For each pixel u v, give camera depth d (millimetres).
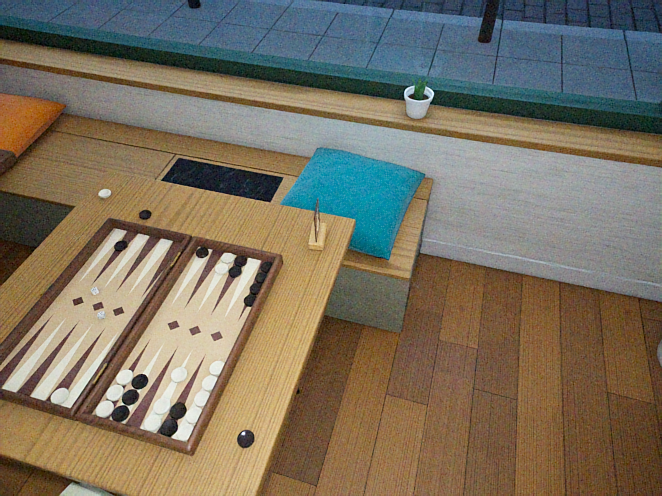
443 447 1546
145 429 835
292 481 1487
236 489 782
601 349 1765
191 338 957
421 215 1640
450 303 1904
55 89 1982
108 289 1040
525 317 1857
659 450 1537
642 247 1737
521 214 1776
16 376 913
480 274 1996
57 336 967
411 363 1737
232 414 862
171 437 832
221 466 805
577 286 1949
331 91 1735
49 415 869
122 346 920
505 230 1856
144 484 791
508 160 1620
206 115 1851
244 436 830
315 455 1535
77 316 997
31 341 961
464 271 2007
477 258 1999
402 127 1616
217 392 860
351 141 1745
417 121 1606
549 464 1510
